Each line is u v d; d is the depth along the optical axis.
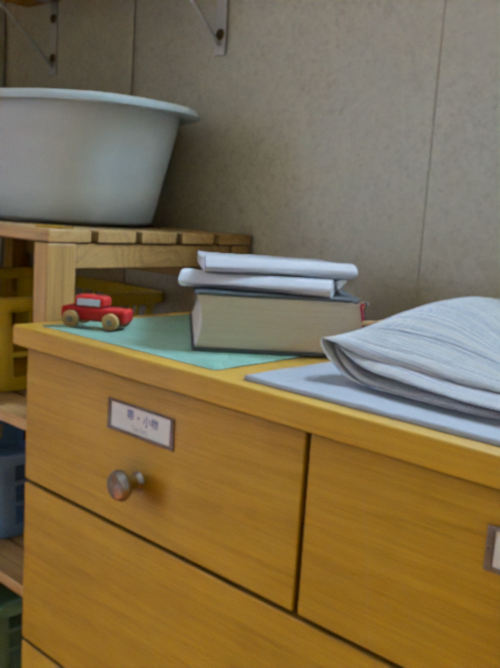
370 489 0.559
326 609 0.594
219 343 0.753
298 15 1.079
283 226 1.124
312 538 0.599
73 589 0.825
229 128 1.182
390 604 0.554
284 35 1.098
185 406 0.686
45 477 0.846
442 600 0.526
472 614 0.511
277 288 0.750
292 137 1.101
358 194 1.033
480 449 0.490
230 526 0.658
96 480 0.783
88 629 0.812
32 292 1.511
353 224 1.042
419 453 0.517
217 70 1.190
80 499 0.805
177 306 1.289
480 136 0.913
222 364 0.697
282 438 0.612
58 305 0.935
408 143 0.978
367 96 1.013
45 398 0.835
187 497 0.693
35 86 1.520
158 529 0.723
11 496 1.125
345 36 1.030
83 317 0.840
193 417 0.680
